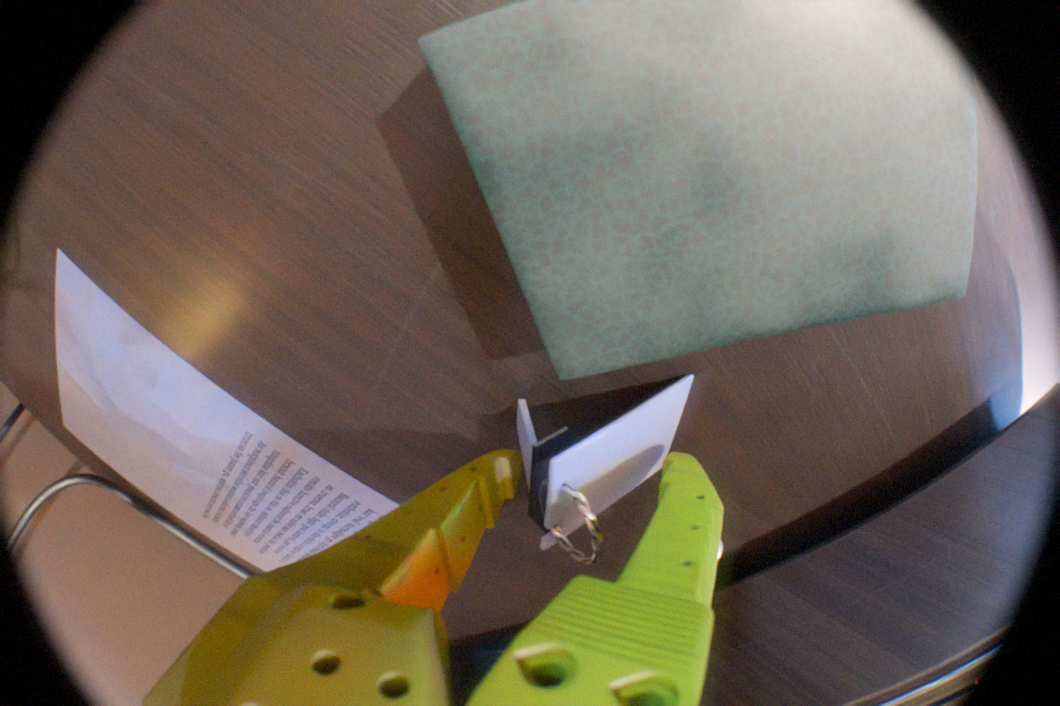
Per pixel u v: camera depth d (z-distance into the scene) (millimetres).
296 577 67
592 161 56
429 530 85
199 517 185
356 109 74
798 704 99
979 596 74
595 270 67
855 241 58
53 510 188
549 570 172
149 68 63
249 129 76
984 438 111
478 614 209
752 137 51
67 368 129
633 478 118
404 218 88
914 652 81
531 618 206
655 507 141
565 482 92
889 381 102
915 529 103
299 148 79
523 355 108
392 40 65
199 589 251
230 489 162
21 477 175
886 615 96
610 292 69
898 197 52
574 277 68
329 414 126
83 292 104
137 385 129
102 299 105
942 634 77
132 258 96
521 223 63
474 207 86
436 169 81
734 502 137
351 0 60
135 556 225
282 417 130
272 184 84
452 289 98
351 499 153
